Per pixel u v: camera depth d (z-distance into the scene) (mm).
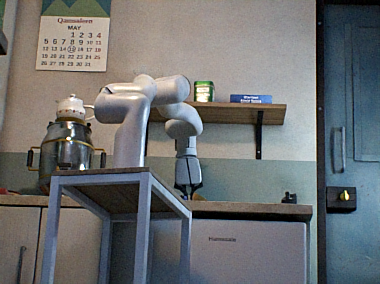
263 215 2903
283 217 2916
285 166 3551
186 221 2760
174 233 2876
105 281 2769
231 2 3806
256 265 2832
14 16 3790
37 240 2868
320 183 3575
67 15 3805
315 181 3526
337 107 3730
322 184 3573
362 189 3607
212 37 3754
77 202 2638
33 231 2877
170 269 2837
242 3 3803
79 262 2838
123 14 3804
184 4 3811
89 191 2610
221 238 2865
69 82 3705
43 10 3816
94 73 3716
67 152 3290
